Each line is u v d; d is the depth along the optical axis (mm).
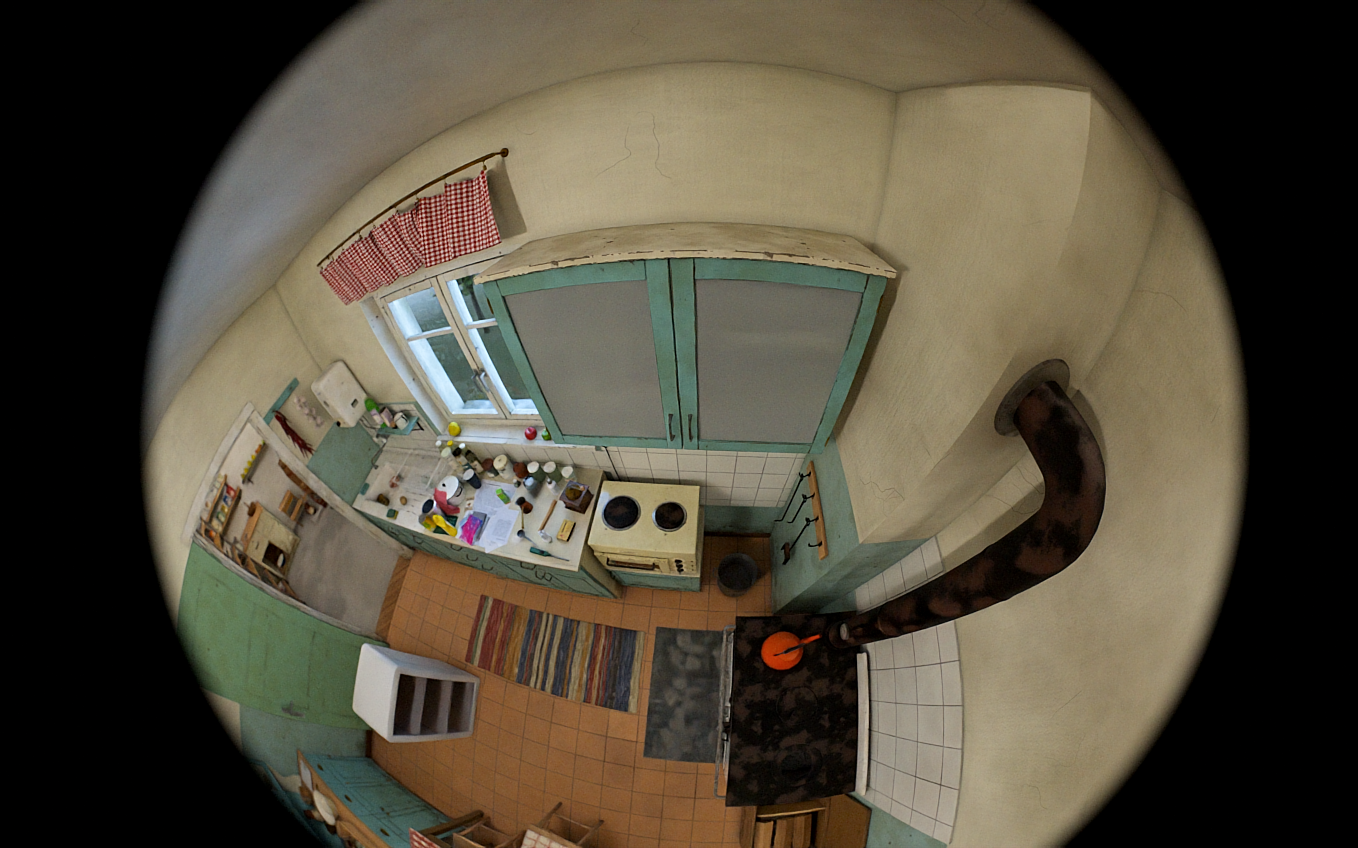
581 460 1674
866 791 601
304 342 955
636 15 161
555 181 641
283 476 1878
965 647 541
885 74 269
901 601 694
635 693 1578
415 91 153
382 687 737
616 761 1239
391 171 465
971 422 426
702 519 1893
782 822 729
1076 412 255
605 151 585
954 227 381
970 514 666
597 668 1681
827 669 1060
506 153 544
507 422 1634
